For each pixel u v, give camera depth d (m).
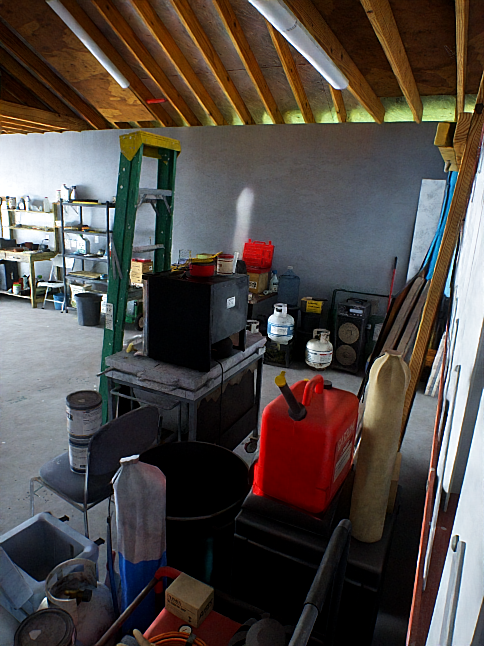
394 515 1.444
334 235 5.251
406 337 1.755
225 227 5.869
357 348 4.877
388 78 3.711
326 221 5.256
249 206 5.651
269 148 5.368
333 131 4.993
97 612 1.572
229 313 2.429
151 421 2.156
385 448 1.208
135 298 2.691
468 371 0.469
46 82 5.527
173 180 2.656
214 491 2.112
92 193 6.751
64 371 4.601
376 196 4.943
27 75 5.676
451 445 0.490
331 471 1.306
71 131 6.673
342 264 5.284
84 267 7.160
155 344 2.448
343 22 2.645
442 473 0.403
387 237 4.988
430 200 4.677
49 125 6.076
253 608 1.282
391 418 1.188
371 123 4.797
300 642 0.709
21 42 5.102
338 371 5.050
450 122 1.450
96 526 2.453
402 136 4.689
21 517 2.480
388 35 2.458
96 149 6.535
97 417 2.117
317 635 1.196
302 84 4.739
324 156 5.099
